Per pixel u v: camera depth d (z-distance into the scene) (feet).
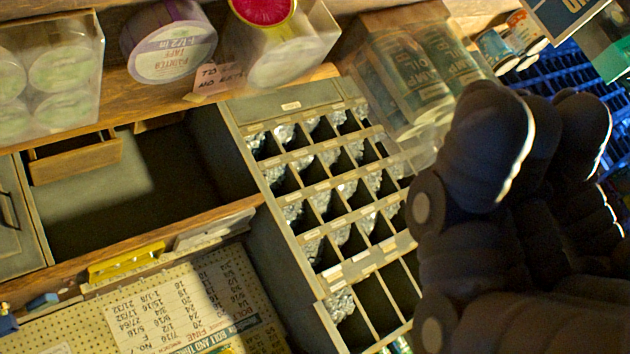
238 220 5.735
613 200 9.278
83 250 5.528
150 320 5.461
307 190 5.888
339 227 5.829
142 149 6.498
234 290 6.089
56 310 5.112
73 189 5.816
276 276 5.939
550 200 0.337
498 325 0.182
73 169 5.681
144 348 5.277
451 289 0.218
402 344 5.650
